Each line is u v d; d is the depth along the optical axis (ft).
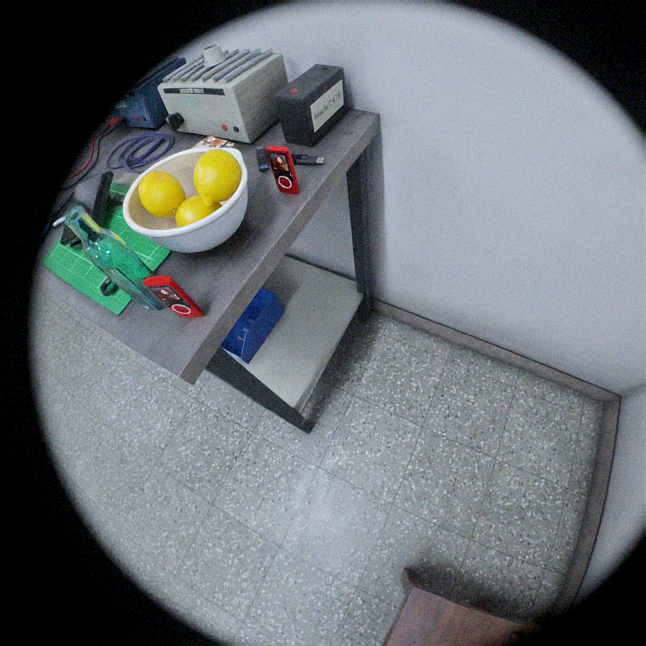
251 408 3.883
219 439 3.712
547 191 1.920
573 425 3.688
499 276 2.816
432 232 2.723
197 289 1.344
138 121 1.972
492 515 3.280
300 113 1.598
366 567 3.086
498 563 3.052
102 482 3.438
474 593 2.928
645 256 1.920
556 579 2.921
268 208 1.560
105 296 1.329
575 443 3.589
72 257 1.466
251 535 3.232
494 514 3.284
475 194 2.203
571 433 3.646
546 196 1.953
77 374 4.110
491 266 2.755
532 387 3.927
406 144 2.095
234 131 1.754
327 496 3.419
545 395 3.874
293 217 1.527
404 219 2.736
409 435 3.703
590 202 1.830
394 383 3.994
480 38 1.328
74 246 1.436
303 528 3.269
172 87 1.584
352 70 1.772
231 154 1.235
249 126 1.725
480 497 3.372
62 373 4.117
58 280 1.411
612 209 1.787
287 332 3.548
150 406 3.900
